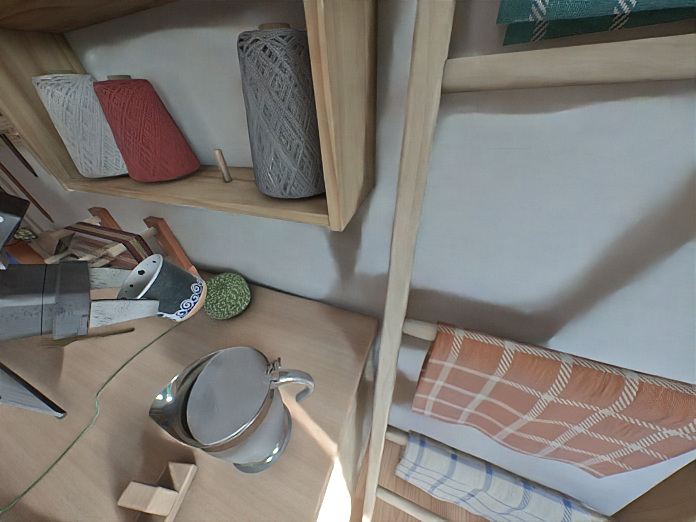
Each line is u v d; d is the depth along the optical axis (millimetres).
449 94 277
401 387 748
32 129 415
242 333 545
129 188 395
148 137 363
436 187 345
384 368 370
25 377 493
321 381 445
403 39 263
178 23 343
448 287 445
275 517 308
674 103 220
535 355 277
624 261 311
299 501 318
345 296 578
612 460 319
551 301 384
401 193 243
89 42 420
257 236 568
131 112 345
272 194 304
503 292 407
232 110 394
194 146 472
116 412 426
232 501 323
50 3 298
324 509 397
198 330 561
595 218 295
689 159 237
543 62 173
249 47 221
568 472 677
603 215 290
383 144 337
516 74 182
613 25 196
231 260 677
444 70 196
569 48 169
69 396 455
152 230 524
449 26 179
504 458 774
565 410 290
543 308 397
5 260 231
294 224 497
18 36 386
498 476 403
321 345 506
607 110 238
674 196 257
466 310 462
